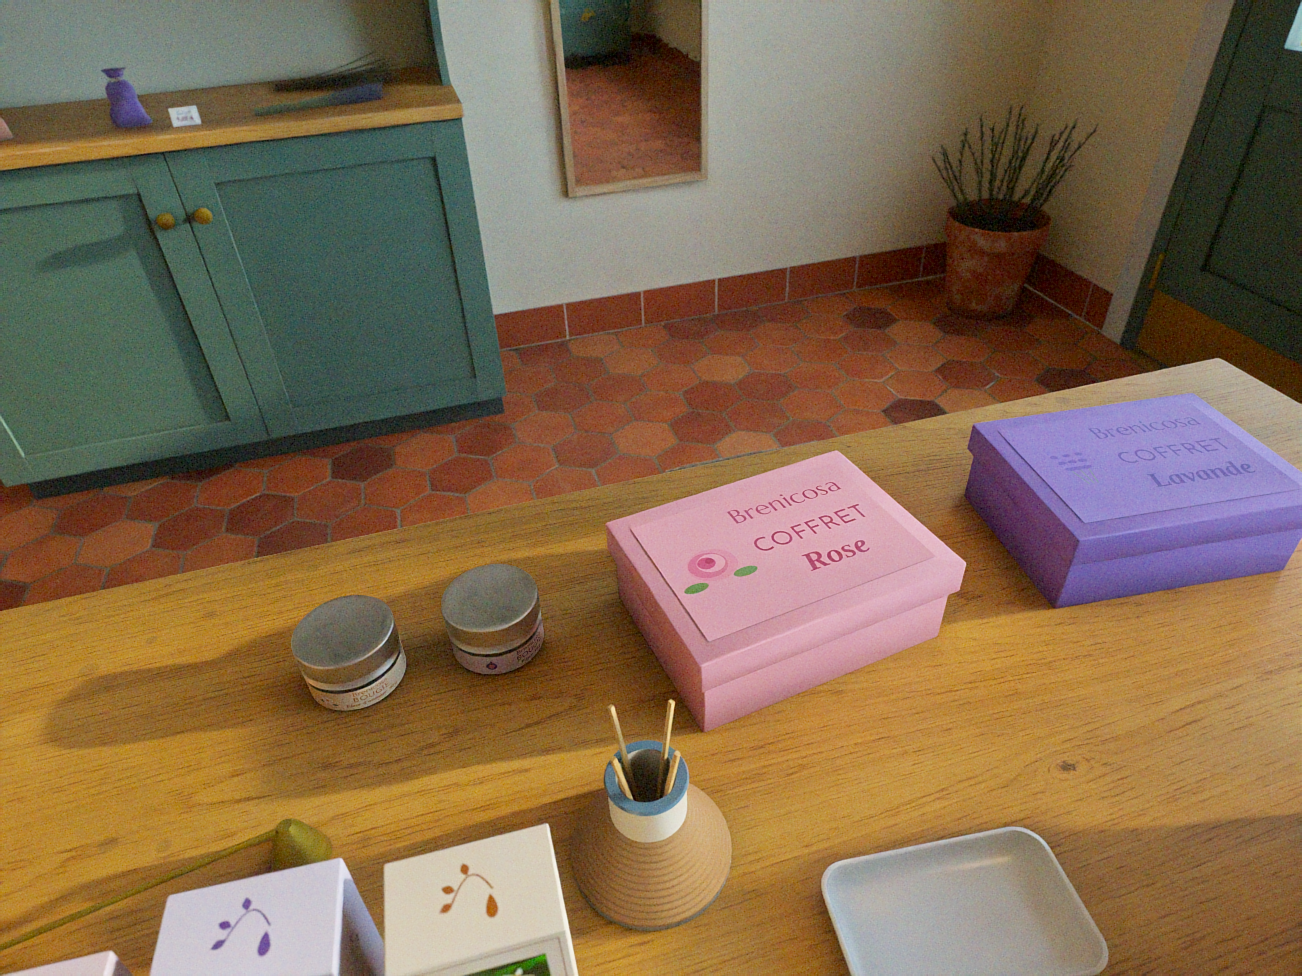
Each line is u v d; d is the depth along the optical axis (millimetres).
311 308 1962
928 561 564
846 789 513
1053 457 650
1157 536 587
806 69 2399
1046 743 533
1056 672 577
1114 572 610
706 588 552
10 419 1915
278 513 2025
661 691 578
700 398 2363
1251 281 2082
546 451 2187
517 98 2228
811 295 2842
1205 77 2075
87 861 496
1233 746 526
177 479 2154
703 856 456
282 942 321
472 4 2075
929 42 2454
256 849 497
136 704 587
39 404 1914
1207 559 620
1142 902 452
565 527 721
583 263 2547
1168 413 691
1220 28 2013
